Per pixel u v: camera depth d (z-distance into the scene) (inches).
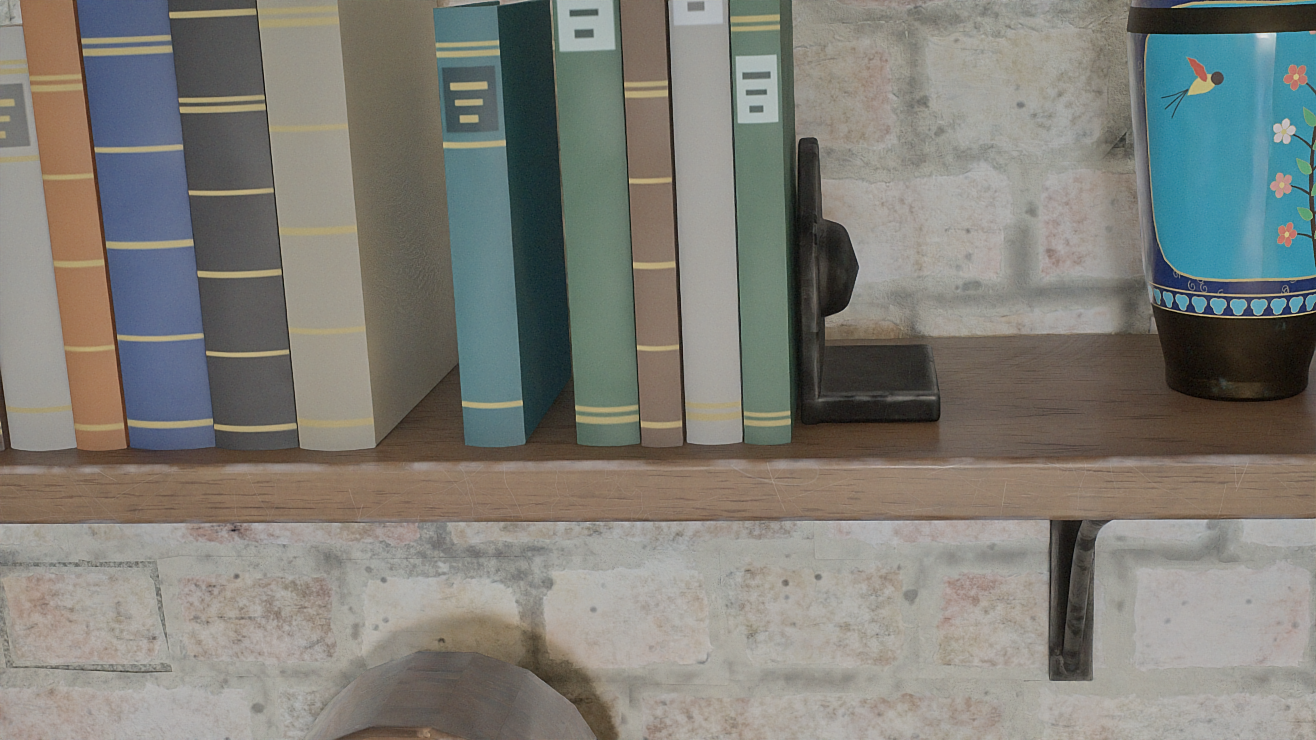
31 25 28.71
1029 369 33.14
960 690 38.50
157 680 40.86
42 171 29.39
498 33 27.91
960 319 36.38
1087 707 38.19
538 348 30.85
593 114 27.86
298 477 29.00
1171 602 37.36
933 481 27.69
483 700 34.21
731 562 38.45
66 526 40.19
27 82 29.13
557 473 28.42
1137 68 29.63
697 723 39.37
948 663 38.31
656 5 27.26
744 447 28.74
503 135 28.29
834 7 35.32
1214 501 27.22
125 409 30.43
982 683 38.46
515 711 34.27
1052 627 37.39
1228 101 28.30
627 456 28.53
